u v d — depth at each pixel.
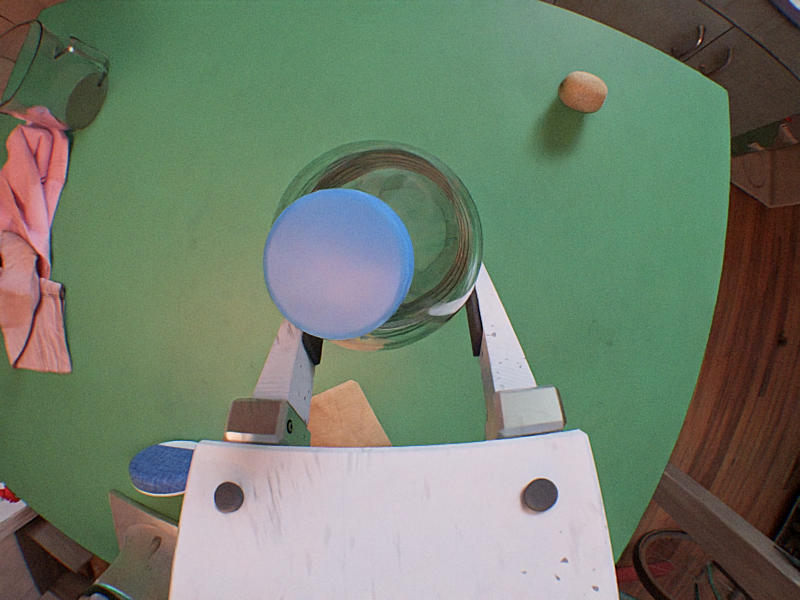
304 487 0.059
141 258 0.351
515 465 0.059
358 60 0.338
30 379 0.362
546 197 0.348
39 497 0.377
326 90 0.340
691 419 1.232
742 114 0.671
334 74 0.339
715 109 0.339
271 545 0.051
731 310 1.203
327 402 0.354
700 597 1.324
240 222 0.349
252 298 0.354
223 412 0.362
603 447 0.365
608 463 0.367
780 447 1.254
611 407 0.362
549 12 0.333
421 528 0.053
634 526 0.374
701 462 1.248
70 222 0.347
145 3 0.328
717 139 0.341
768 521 1.293
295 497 0.058
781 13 0.313
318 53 0.337
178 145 0.343
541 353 0.358
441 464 0.061
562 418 0.077
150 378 0.360
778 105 0.546
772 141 0.776
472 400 0.360
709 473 1.253
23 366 0.359
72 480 0.372
